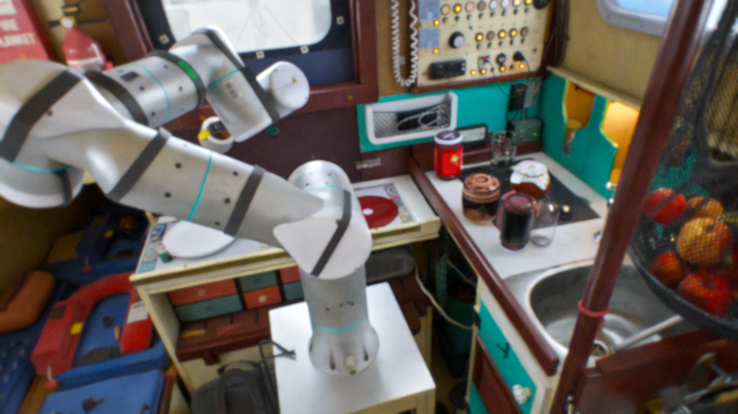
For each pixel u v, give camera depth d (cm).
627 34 110.4
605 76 122.9
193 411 129.1
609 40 117.1
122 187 51.6
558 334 106.6
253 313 143.6
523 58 136.1
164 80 69.6
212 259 121.4
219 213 57.6
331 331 83.7
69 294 171.5
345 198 67.1
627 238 58.4
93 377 135.8
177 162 54.6
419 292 147.0
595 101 124.7
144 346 138.4
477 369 119.2
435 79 134.9
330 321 82.1
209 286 135.7
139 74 66.8
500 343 102.7
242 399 130.6
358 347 88.0
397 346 94.1
